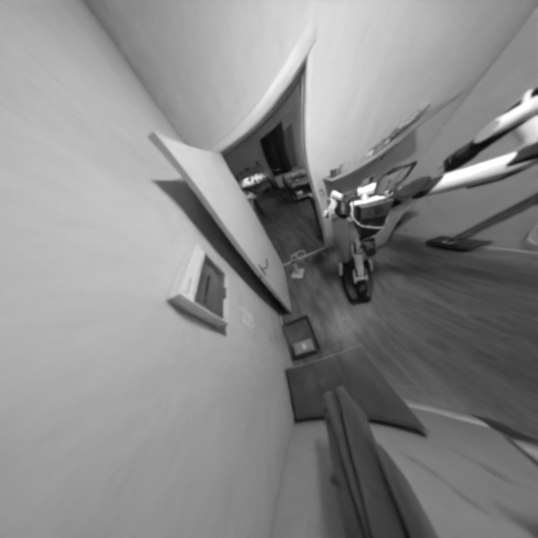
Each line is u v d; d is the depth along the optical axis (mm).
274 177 5363
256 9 874
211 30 875
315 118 1087
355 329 1369
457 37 1140
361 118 1172
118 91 691
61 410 246
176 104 960
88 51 675
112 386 272
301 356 1358
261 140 4433
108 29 878
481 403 983
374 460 352
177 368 346
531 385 1006
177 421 331
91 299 281
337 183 1511
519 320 1147
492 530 523
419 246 1665
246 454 485
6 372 233
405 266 1555
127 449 281
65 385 249
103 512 269
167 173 663
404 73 1130
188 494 346
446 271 1408
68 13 702
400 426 793
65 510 250
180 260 543
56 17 636
